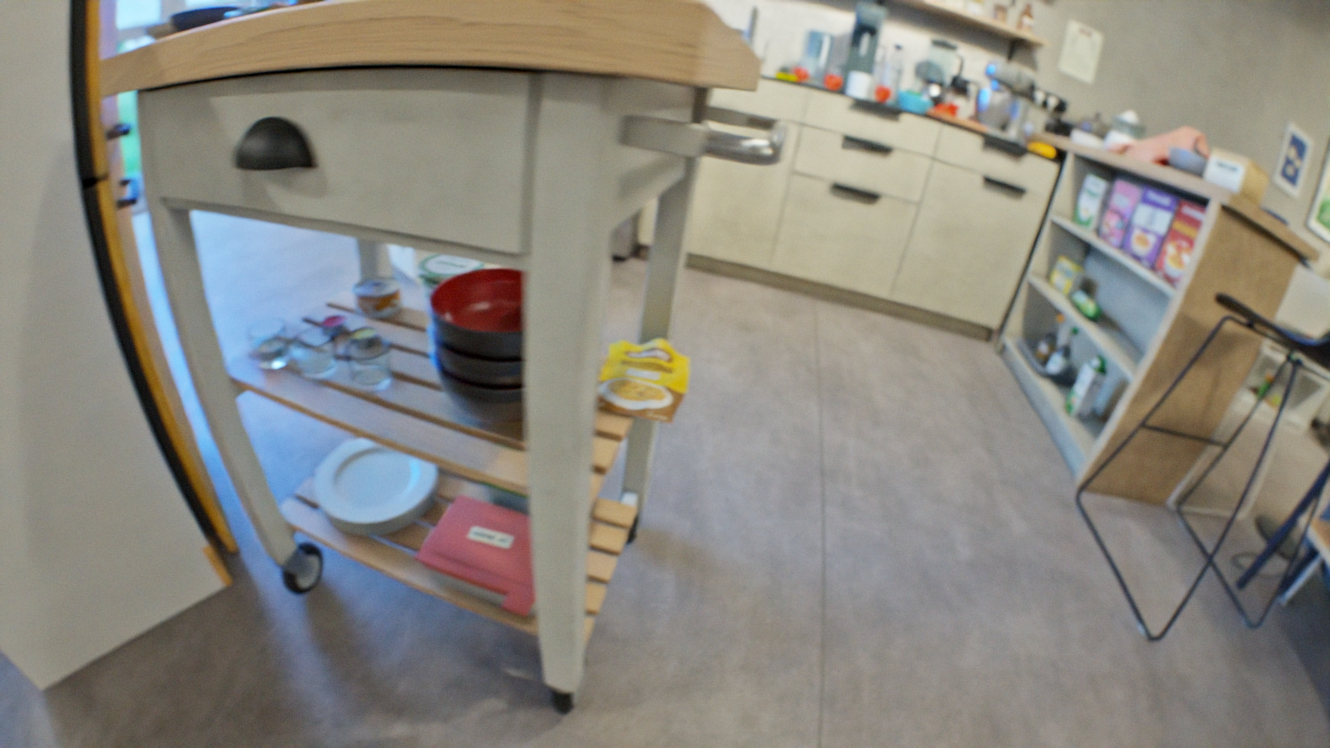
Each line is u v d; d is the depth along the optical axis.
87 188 0.350
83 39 0.262
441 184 0.311
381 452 0.811
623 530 0.838
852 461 1.362
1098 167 1.696
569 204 0.305
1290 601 0.918
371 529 0.684
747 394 1.567
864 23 1.833
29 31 0.190
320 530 0.680
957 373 1.935
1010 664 0.843
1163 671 0.793
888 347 2.027
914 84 2.245
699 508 1.136
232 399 0.536
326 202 0.332
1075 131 1.781
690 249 2.283
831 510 1.189
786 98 1.906
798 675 0.811
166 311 1.371
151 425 0.530
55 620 0.373
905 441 1.479
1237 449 1.806
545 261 0.326
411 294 1.773
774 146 0.316
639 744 0.670
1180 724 0.665
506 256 0.337
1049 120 2.038
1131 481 1.321
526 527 0.710
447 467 0.510
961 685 0.803
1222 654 0.807
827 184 2.040
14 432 0.313
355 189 0.323
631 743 0.669
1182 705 0.705
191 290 0.442
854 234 2.117
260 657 0.611
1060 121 1.949
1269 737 0.560
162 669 0.506
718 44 0.271
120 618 0.492
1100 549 1.150
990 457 1.469
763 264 2.255
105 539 0.464
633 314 1.904
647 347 0.741
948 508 1.244
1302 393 2.216
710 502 1.157
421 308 1.696
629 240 2.240
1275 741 0.544
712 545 1.049
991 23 1.866
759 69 0.590
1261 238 0.892
